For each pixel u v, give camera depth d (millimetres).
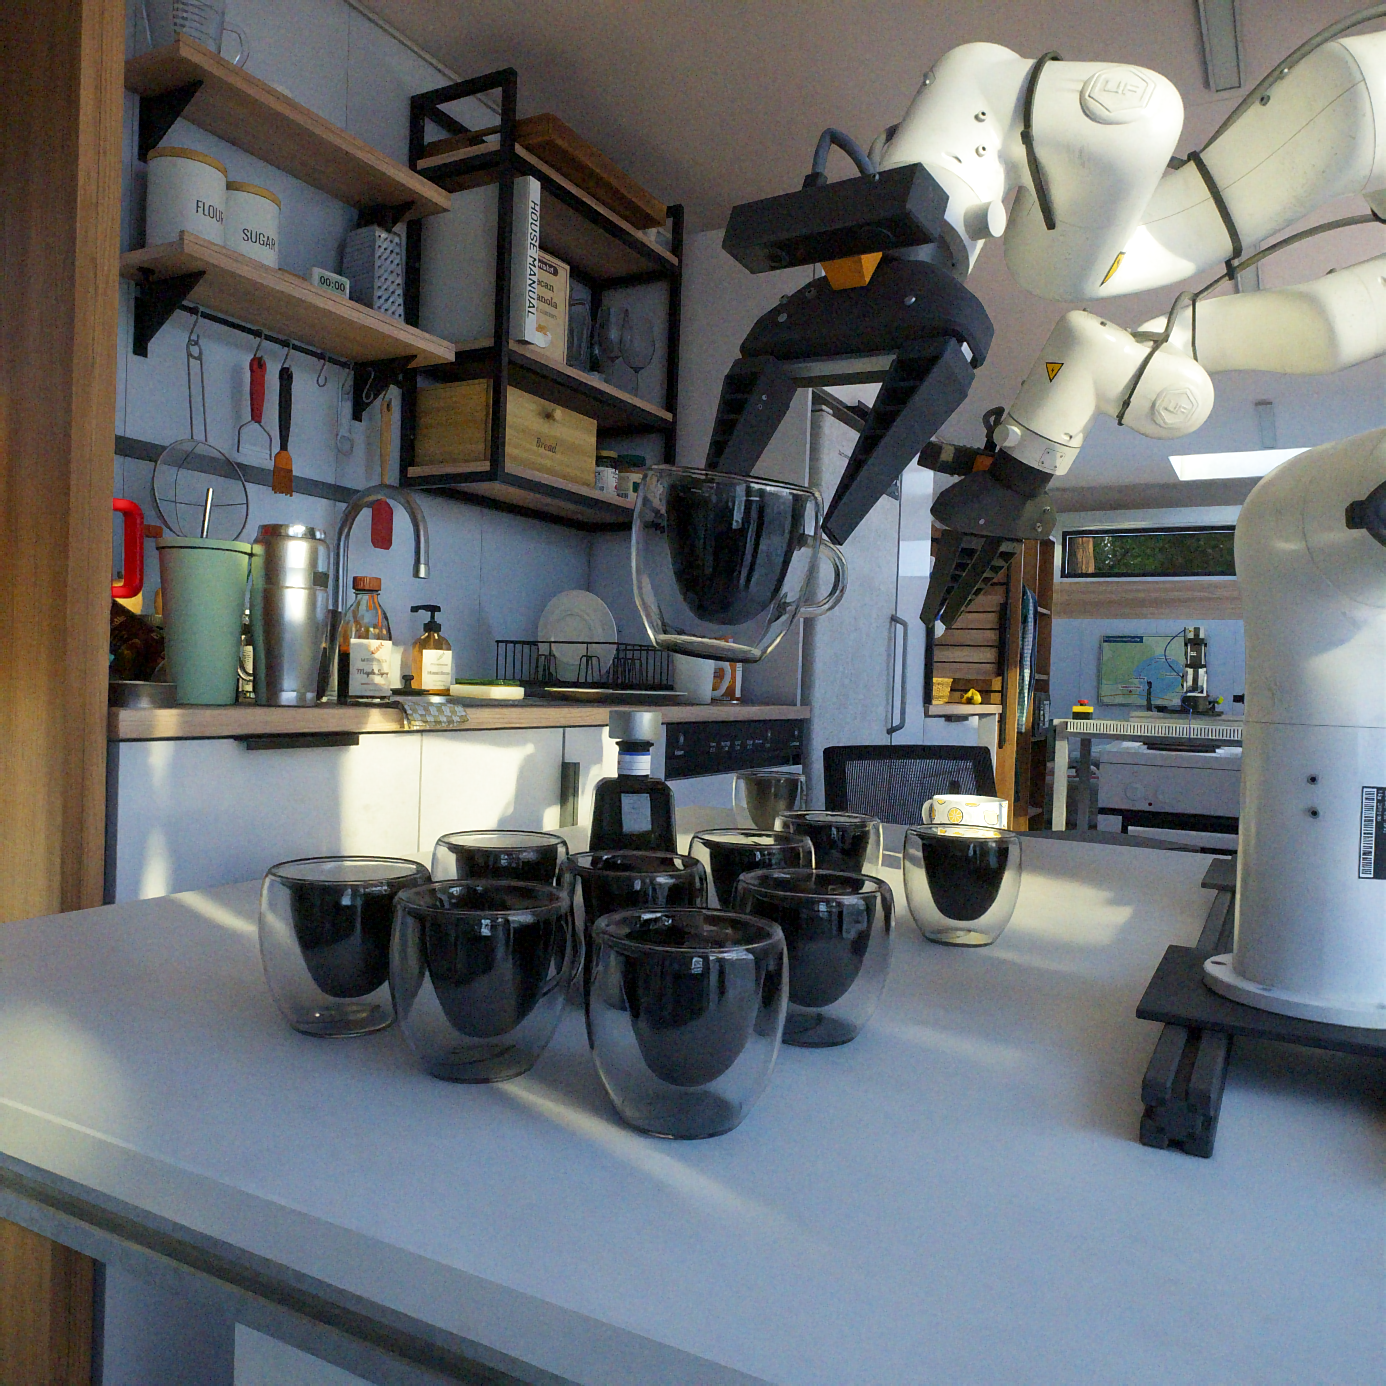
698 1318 353
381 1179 442
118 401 1610
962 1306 365
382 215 1980
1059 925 976
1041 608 4985
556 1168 458
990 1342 346
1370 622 607
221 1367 1134
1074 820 5184
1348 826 585
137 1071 550
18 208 997
